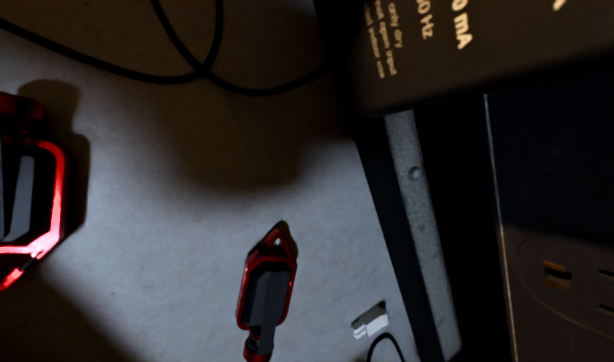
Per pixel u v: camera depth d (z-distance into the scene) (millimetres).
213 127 122
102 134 103
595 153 54
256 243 140
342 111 155
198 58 115
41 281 100
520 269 81
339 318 177
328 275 167
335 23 61
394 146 137
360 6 52
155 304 121
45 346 103
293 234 151
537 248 73
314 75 95
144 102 108
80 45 96
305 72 140
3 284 87
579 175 58
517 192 71
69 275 104
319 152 151
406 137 140
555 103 55
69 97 97
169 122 113
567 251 67
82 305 107
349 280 177
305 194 151
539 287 78
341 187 163
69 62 95
